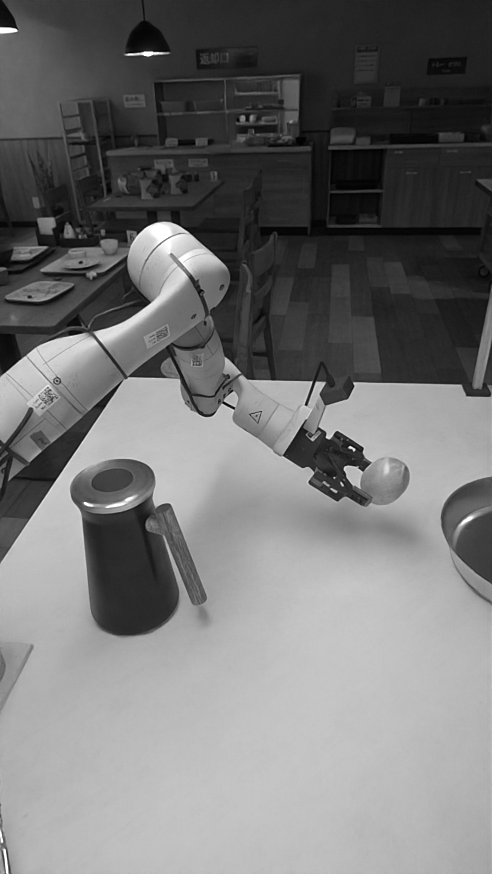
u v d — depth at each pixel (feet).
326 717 2.408
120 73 19.497
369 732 2.347
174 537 2.548
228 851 1.999
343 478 3.080
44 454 8.411
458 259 16.812
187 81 19.811
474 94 18.389
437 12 17.486
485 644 2.691
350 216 20.362
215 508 3.618
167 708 2.466
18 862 1.991
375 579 3.062
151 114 20.031
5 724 2.427
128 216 20.319
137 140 19.966
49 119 20.564
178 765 2.258
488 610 2.861
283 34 18.302
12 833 2.070
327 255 17.669
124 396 4.971
